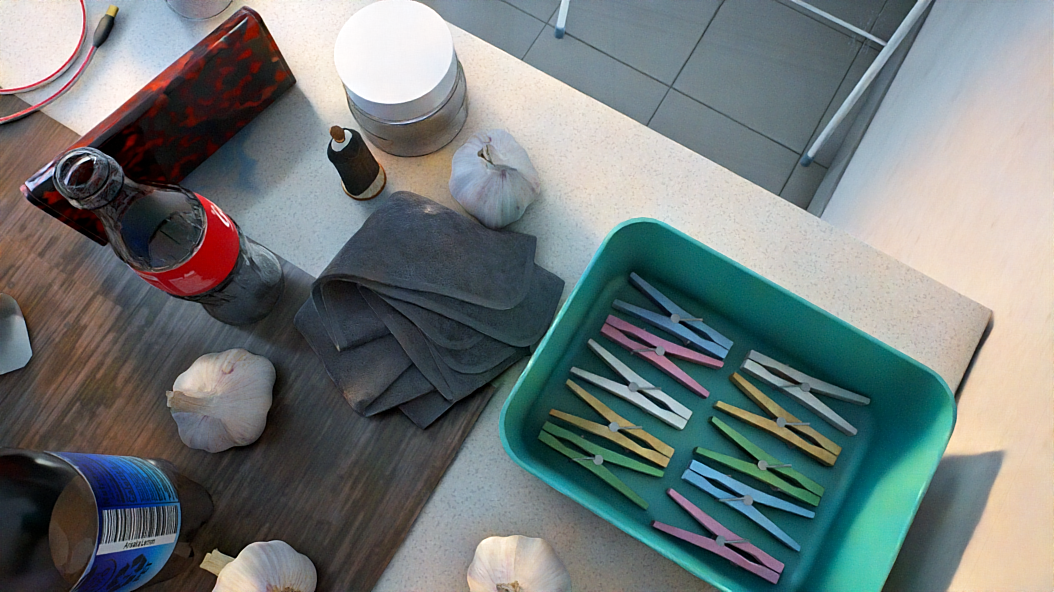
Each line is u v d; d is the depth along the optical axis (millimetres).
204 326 447
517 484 424
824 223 462
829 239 459
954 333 443
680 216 464
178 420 398
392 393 416
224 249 362
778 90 1495
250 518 418
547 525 418
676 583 409
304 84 492
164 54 500
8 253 461
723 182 470
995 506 344
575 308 394
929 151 817
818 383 423
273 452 427
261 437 430
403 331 418
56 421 434
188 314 449
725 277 395
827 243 459
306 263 460
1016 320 422
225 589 363
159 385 438
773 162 1455
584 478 421
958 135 743
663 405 432
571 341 438
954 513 373
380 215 433
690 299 443
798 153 1461
